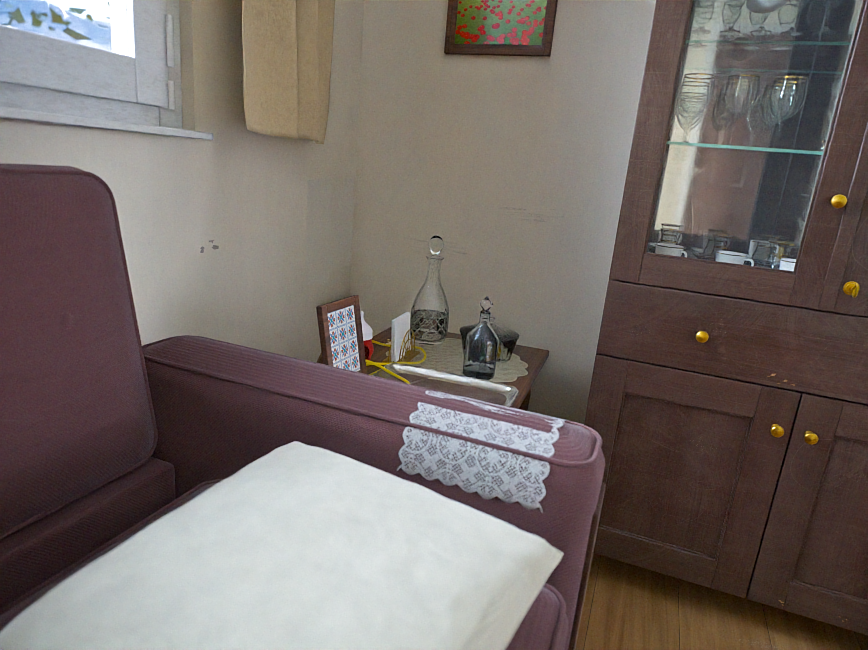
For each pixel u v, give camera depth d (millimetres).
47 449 788
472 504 817
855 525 1158
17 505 769
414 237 1796
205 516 601
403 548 578
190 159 1189
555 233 1638
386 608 507
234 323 1408
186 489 1022
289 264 1577
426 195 1752
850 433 1119
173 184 1160
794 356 1125
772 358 1140
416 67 1679
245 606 492
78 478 850
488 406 866
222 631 475
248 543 556
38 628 507
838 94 1016
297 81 1197
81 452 841
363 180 1817
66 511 853
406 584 536
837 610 1198
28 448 762
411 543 587
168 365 989
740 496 1218
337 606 502
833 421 1125
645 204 1163
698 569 1285
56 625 505
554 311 1687
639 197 1164
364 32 1712
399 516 619
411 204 1776
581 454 790
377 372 1249
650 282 1191
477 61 1613
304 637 472
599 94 1519
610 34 1479
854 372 1094
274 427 918
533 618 706
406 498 652
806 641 1282
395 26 1675
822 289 1084
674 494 1276
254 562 534
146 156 1089
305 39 1261
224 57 1226
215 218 1285
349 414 875
